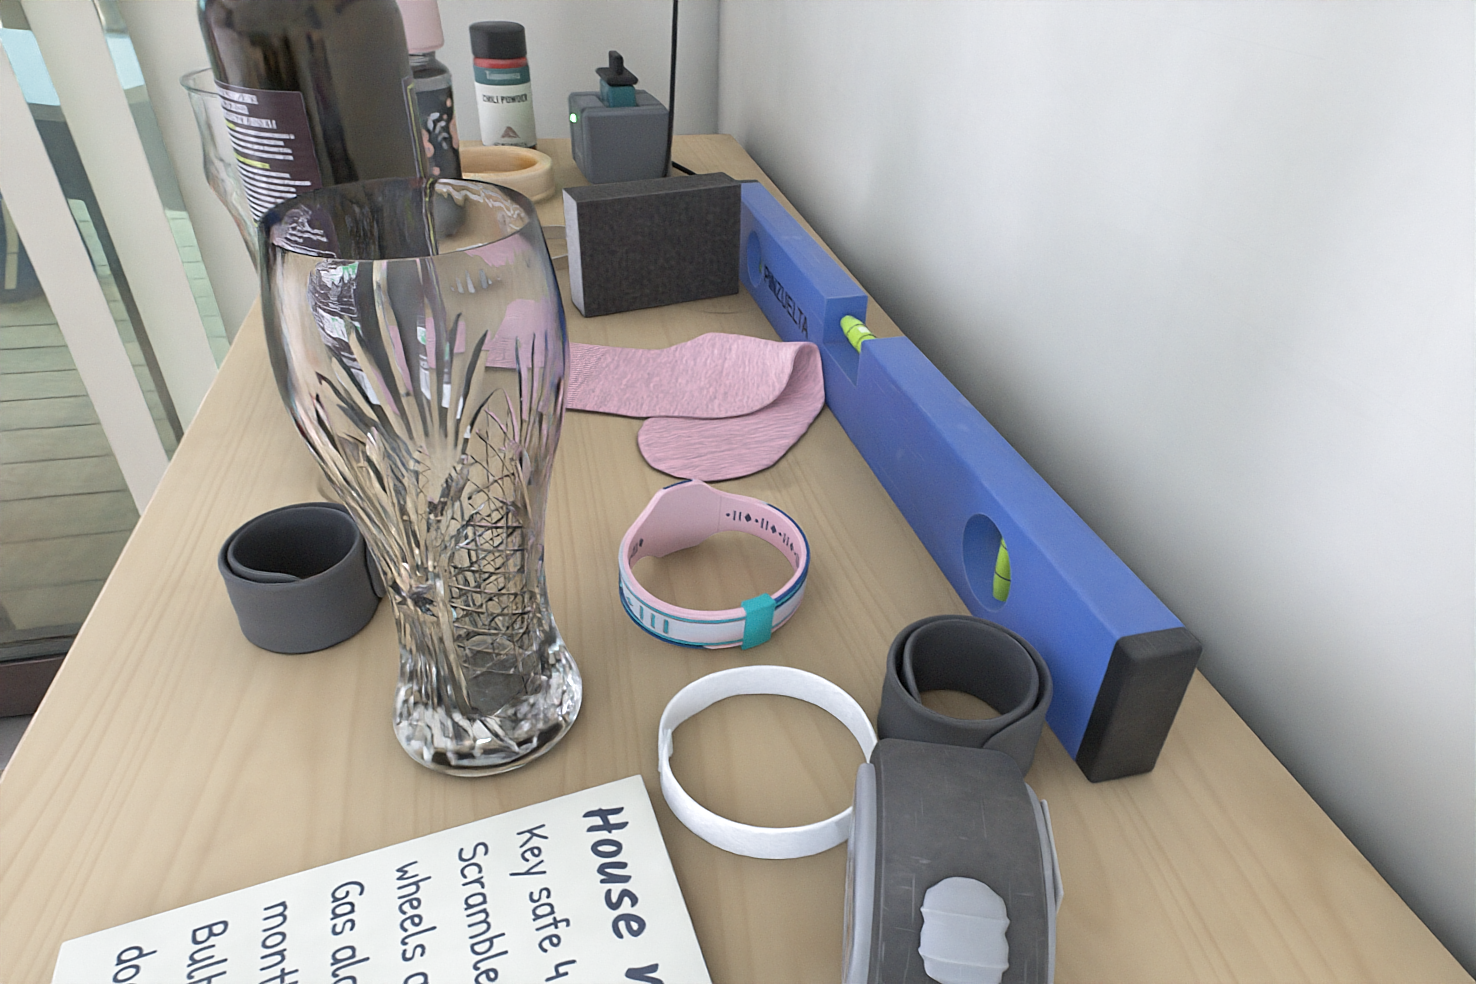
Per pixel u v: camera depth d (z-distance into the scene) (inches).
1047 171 15.79
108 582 13.40
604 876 9.31
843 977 8.19
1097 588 10.54
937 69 19.47
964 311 19.33
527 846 9.57
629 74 28.98
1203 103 12.12
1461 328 9.10
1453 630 9.50
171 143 35.79
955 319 19.78
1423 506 9.67
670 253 21.37
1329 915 9.54
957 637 11.35
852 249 25.64
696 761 10.90
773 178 32.95
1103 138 14.22
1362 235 10.04
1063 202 15.42
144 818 10.14
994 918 6.62
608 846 9.59
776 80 31.33
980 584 13.11
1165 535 13.71
